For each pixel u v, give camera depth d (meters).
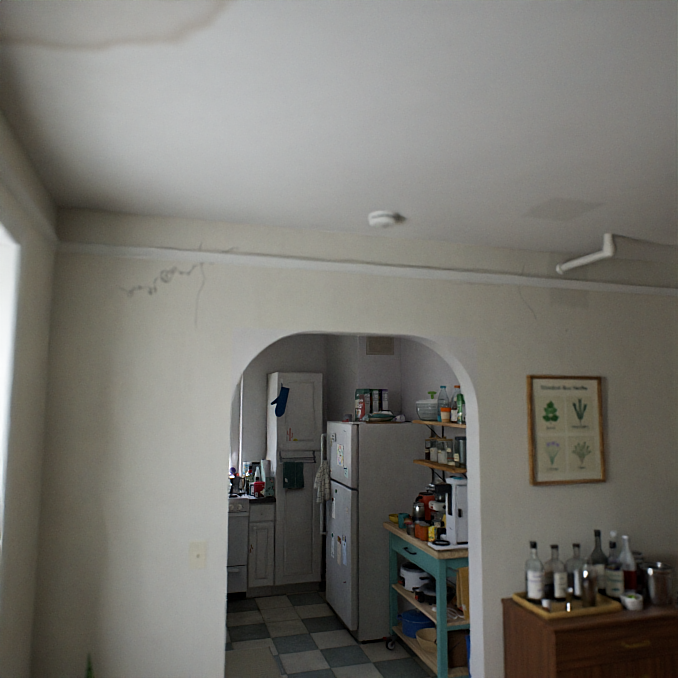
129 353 2.335
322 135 1.683
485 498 2.735
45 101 1.497
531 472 2.799
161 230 2.423
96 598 2.209
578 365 2.968
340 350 5.811
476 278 2.831
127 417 2.308
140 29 1.204
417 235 2.701
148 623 2.253
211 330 2.441
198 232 2.467
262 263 2.525
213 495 2.374
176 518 2.323
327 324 2.594
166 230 2.429
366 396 4.954
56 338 2.262
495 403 2.803
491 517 2.734
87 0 1.117
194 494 2.353
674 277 3.217
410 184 2.063
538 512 2.811
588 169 1.923
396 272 2.708
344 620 4.390
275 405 5.540
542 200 2.222
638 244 2.841
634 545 2.955
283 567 5.328
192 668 2.283
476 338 2.810
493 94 1.454
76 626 2.180
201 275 2.452
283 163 1.884
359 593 4.293
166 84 1.414
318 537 5.446
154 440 2.329
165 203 2.274
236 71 1.357
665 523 3.026
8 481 1.692
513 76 1.373
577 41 1.238
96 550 2.226
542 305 2.941
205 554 2.337
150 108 1.531
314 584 5.475
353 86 1.420
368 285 2.672
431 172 1.953
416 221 2.490
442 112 1.546
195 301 2.434
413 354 5.107
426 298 2.753
